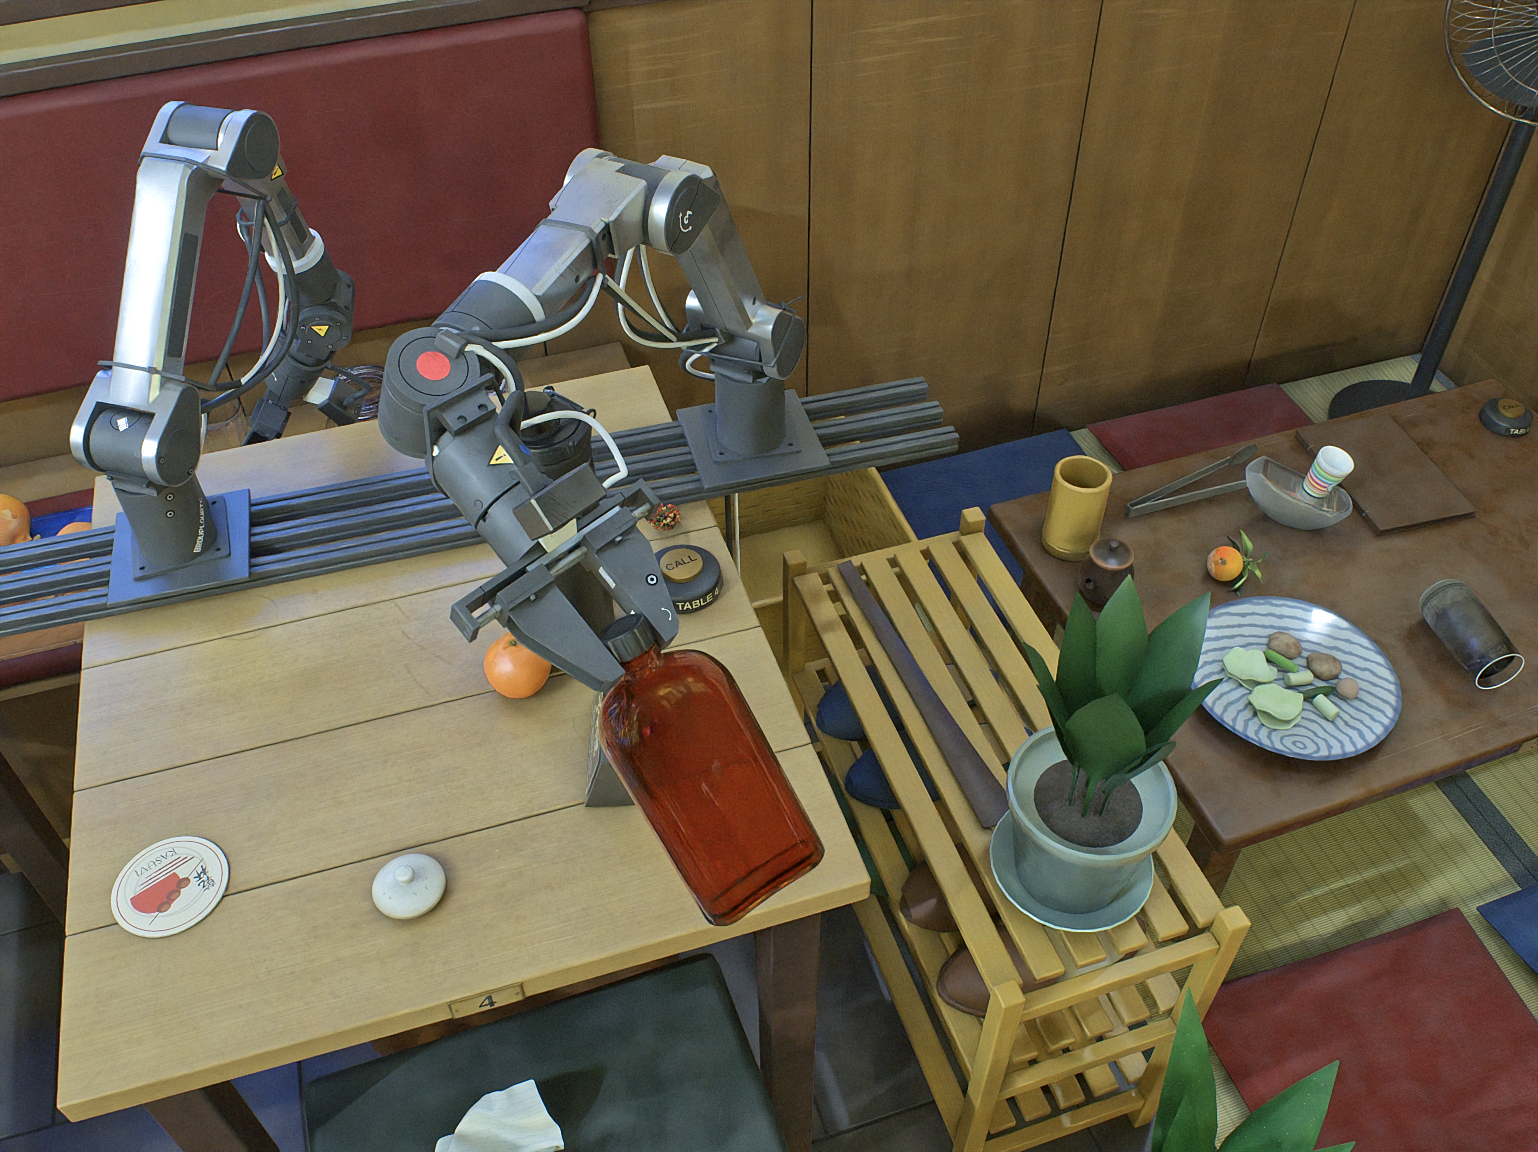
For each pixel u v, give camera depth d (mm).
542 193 1757
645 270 1110
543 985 960
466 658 1166
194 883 1002
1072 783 1184
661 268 1956
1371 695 1571
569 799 1058
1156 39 1952
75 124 1506
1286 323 2466
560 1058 1166
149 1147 1544
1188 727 1560
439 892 987
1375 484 1847
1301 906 1755
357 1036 931
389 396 809
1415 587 1720
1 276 1598
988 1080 1282
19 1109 1576
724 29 1734
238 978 947
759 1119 1125
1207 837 1475
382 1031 936
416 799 1059
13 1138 1551
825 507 2278
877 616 1531
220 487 1335
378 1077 1154
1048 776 1229
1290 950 1709
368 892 998
